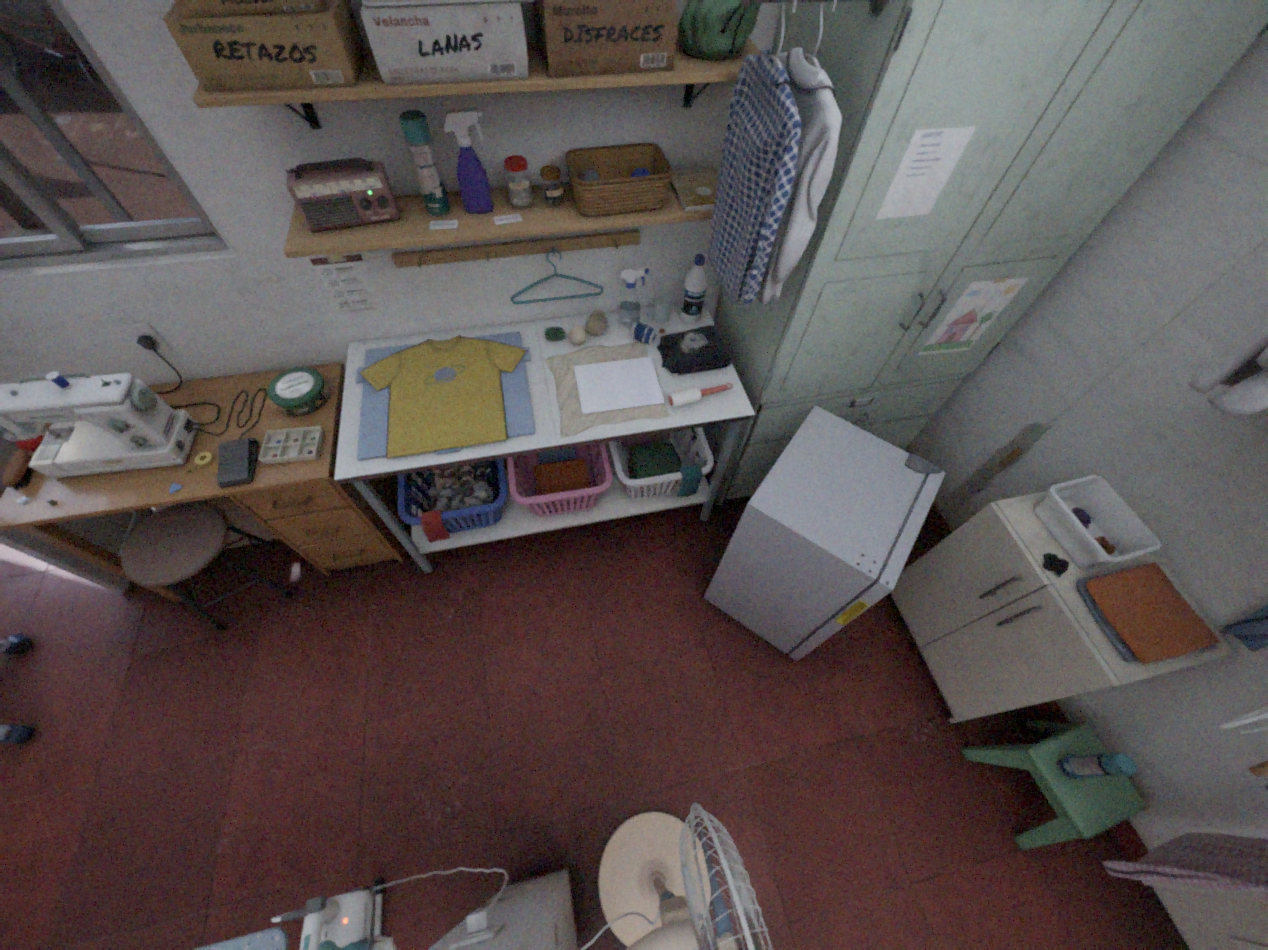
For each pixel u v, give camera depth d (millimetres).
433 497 2083
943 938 1646
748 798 1834
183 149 1267
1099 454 1650
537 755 1881
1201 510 1411
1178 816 1597
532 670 2042
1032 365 1823
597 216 1442
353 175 1274
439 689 1990
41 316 1524
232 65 1005
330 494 1751
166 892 1633
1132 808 1605
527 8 1190
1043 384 1795
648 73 1165
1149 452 1511
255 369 1843
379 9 987
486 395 1699
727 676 2059
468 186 1360
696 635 2143
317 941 861
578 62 1121
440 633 2106
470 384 1723
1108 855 1784
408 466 1553
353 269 1615
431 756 1866
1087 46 1034
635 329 1860
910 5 909
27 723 1873
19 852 1672
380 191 1315
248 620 2104
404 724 1919
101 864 1664
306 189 1259
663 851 1708
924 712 2014
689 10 1156
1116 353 1554
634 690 2016
